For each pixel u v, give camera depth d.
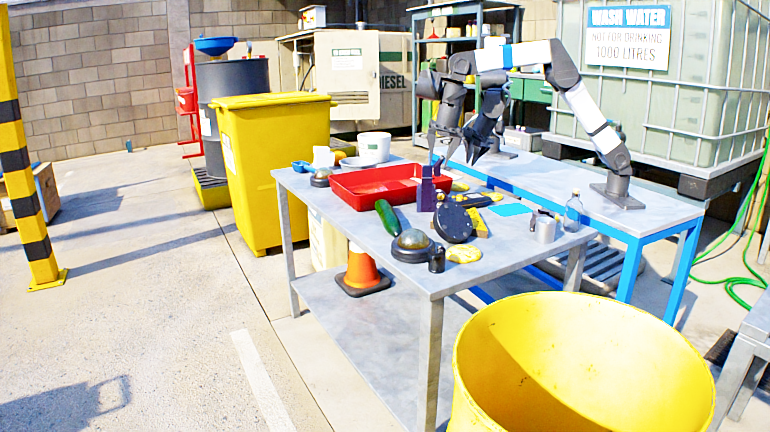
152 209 2.966
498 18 4.091
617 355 0.693
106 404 1.157
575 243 0.895
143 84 5.190
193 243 2.385
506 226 0.971
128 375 1.300
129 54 4.977
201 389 1.269
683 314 1.569
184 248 2.318
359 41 4.542
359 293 1.504
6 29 1.499
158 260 2.166
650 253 2.136
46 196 2.640
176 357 1.416
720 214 2.555
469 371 0.694
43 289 1.812
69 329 1.520
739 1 1.386
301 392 1.281
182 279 1.973
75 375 1.265
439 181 1.143
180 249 2.304
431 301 0.711
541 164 1.398
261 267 2.106
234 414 1.176
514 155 1.483
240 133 1.916
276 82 5.872
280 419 1.167
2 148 1.592
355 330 1.323
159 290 1.866
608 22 1.840
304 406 1.222
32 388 1.169
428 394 0.808
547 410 0.811
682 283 1.016
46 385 1.195
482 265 0.791
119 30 4.817
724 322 1.477
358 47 4.564
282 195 1.509
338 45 4.556
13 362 1.277
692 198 1.677
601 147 0.993
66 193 3.428
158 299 1.790
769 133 1.656
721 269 1.902
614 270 1.841
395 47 4.988
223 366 1.386
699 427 0.413
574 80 0.931
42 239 1.799
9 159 1.622
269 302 1.794
